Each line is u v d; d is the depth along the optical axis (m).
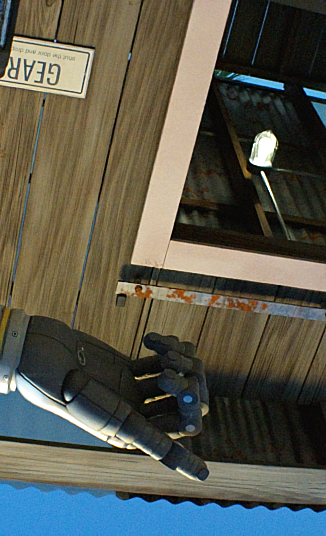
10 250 2.283
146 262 2.326
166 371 0.556
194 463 0.565
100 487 2.340
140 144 2.172
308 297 2.471
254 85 5.228
